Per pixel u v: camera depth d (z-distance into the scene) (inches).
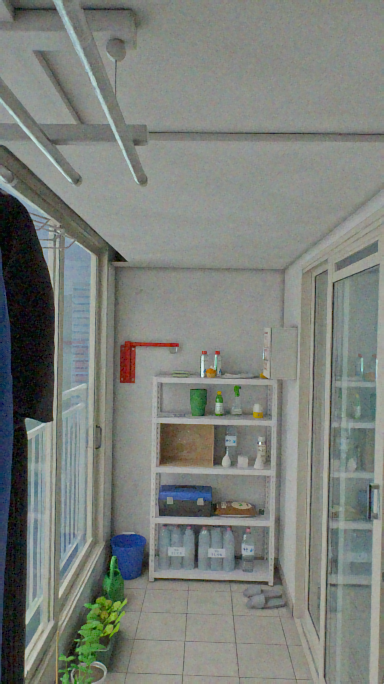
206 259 138.59
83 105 45.80
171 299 157.73
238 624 126.44
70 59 38.10
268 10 31.91
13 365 18.77
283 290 156.69
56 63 38.71
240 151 56.53
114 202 79.75
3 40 33.27
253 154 57.39
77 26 19.06
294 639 120.64
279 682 105.58
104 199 78.06
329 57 37.15
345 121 48.13
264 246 116.60
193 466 147.99
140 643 117.94
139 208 83.28
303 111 46.16
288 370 132.23
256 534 157.81
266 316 156.93
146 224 95.44
